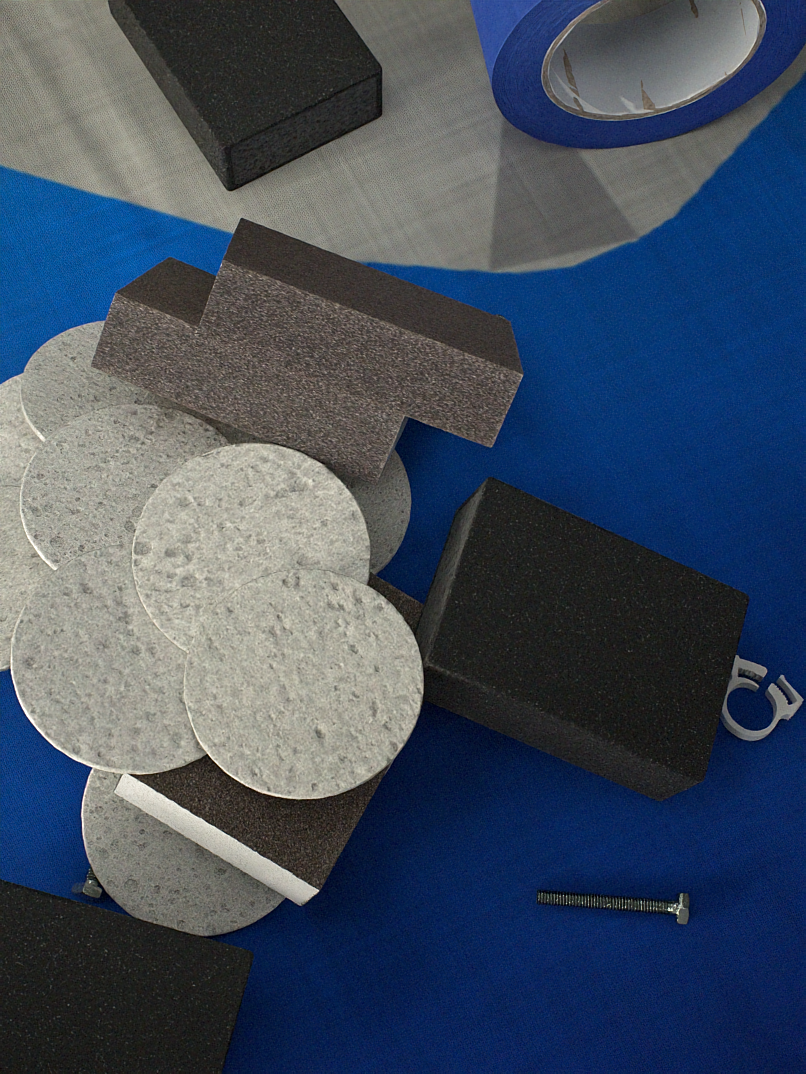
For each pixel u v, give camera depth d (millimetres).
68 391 620
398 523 621
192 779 538
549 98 642
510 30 601
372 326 551
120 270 659
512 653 551
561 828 586
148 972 533
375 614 549
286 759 531
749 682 599
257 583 552
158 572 555
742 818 588
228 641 544
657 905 570
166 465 595
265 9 666
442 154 679
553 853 583
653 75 668
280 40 661
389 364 555
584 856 583
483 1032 562
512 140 682
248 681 540
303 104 651
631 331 653
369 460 570
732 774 593
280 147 664
